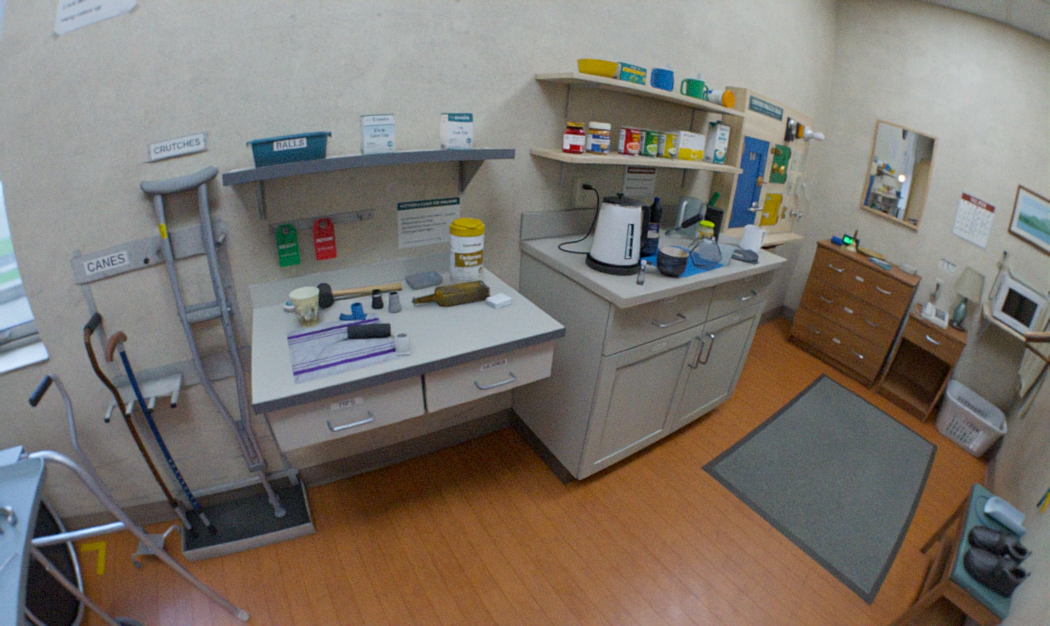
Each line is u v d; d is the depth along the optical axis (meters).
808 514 1.429
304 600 1.038
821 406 2.112
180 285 0.945
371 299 1.192
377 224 1.219
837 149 2.454
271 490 1.233
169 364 0.998
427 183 1.246
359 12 0.890
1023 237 1.311
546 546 1.358
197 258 0.949
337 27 0.882
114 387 0.813
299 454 1.403
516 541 1.371
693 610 1.108
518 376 1.124
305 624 0.961
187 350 1.025
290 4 0.780
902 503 1.385
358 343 0.974
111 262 0.782
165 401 1.029
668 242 1.643
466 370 1.019
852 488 1.527
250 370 1.167
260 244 1.044
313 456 1.441
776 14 1.699
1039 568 0.400
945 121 1.635
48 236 0.623
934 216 1.917
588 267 1.306
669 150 1.485
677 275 1.286
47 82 0.446
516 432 1.894
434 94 1.123
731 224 2.000
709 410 1.919
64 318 0.729
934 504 1.331
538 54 1.222
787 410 2.084
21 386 0.654
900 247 2.206
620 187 1.666
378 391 0.908
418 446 1.700
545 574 1.253
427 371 0.939
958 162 1.646
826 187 2.626
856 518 1.365
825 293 2.461
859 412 2.048
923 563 1.058
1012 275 1.305
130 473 1.010
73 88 0.516
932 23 1.404
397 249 1.292
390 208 1.219
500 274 1.547
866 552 1.194
